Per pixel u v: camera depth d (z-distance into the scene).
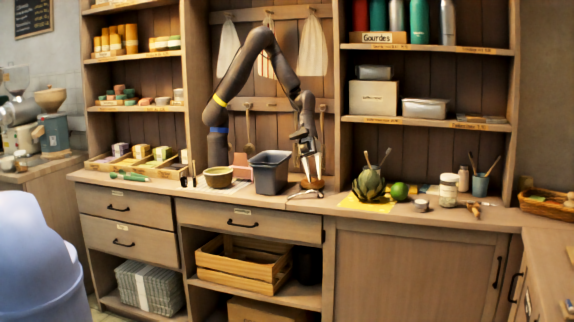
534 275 1.027
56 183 2.335
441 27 1.537
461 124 1.523
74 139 2.696
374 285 1.657
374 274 1.646
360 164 1.948
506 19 1.535
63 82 2.621
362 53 1.819
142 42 2.252
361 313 1.711
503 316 1.445
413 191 1.729
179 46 1.956
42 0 2.530
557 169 1.618
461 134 1.734
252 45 1.736
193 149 2.041
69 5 2.455
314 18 1.794
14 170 2.212
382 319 1.680
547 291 0.933
